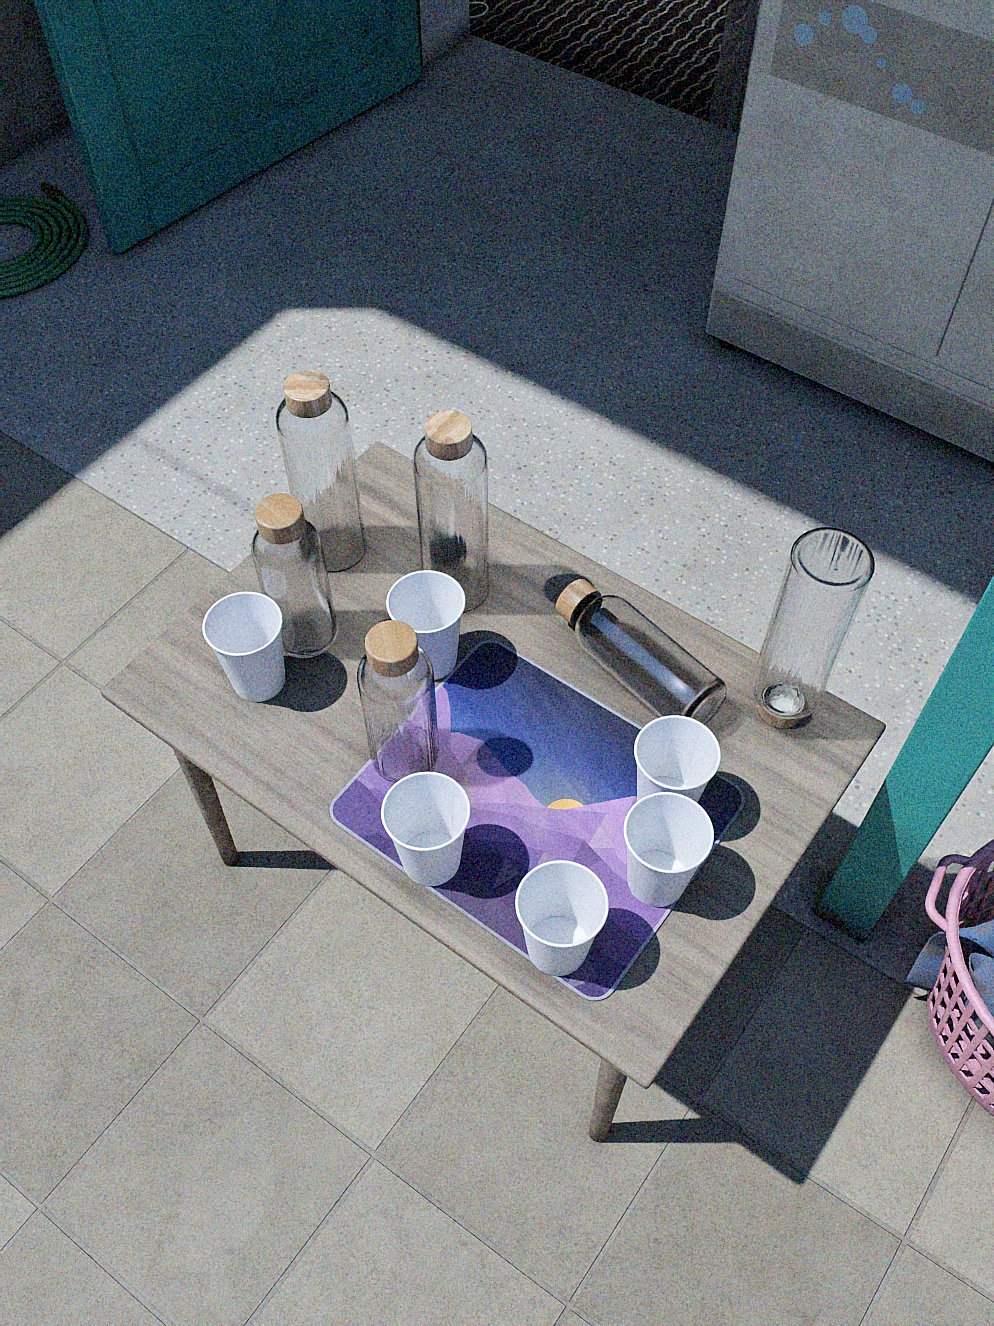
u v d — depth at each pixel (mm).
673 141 2796
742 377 2329
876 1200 1478
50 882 1727
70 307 2459
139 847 1759
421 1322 1402
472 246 2566
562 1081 1565
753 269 2179
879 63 1772
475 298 2467
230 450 2220
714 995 1630
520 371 2340
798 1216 1468
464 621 1420
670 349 2376
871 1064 1575
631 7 3164
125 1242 1452
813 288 2129
